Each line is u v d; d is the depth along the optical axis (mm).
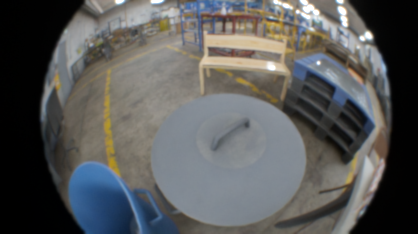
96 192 382
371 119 469
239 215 252
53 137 456
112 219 427
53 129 420
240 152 357
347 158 793
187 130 421
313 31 3464
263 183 299
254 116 457
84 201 271
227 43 1456
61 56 1060
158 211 329
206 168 329
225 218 250
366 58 2937
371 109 559
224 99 541
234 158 345
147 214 329
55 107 500
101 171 365
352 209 78
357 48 1744
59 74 1229
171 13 7582
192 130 418
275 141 383
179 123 450
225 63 1424
